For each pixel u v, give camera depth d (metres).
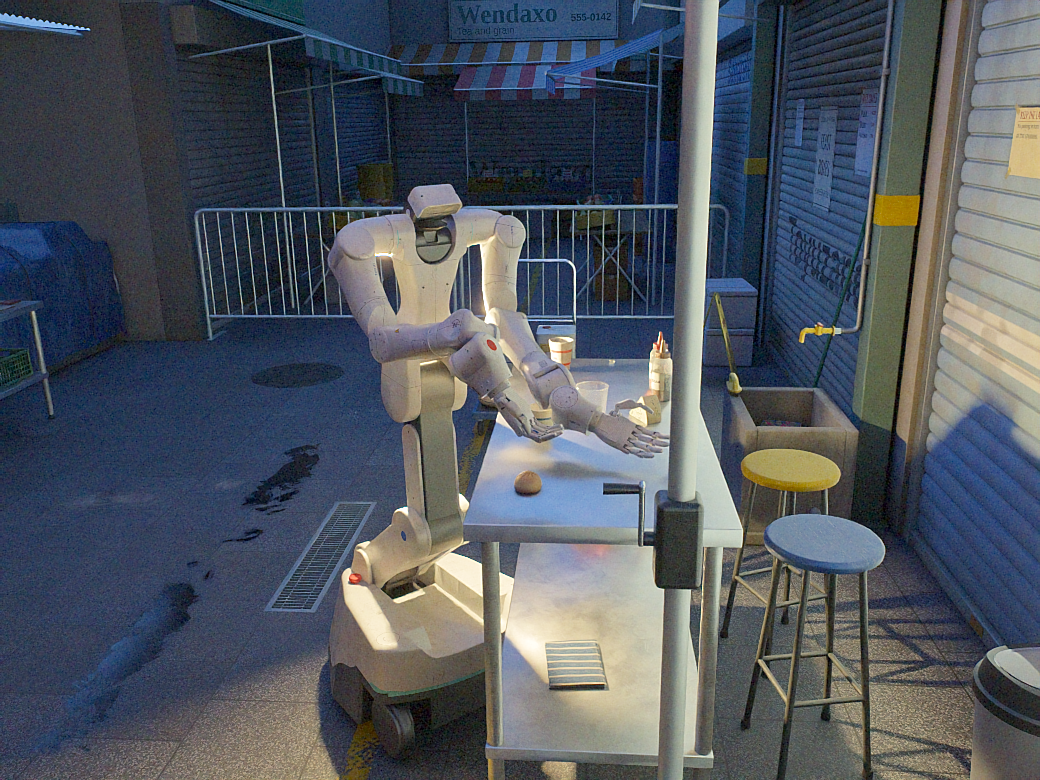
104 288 7.209
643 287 9.552
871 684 2.874
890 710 2.749
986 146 3.142
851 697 2.414
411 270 2.301
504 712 2.107
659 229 11.033
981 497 3.154
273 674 2.974
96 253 7.102
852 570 2.242
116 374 6.556
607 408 2.498
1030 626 2.803
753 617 3.264
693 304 1.280
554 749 1.982
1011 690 2.115
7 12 6.856
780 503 2.799
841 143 5.026
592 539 1.789
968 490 3.275
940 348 3.550
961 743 2.602
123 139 7.073
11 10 6.849
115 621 3.307
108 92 6.974
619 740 2.006
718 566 1.821
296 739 2.660
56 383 6.352
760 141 6.678
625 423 2.083
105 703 2.842
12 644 3.174
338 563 3.707
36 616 3.351
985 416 3.127
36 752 2.628
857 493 3.962
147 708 2.814
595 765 2.534
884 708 2.758
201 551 3.833
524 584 2.681
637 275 10.274
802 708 2.763
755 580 3.522
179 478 4.623
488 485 1.988
